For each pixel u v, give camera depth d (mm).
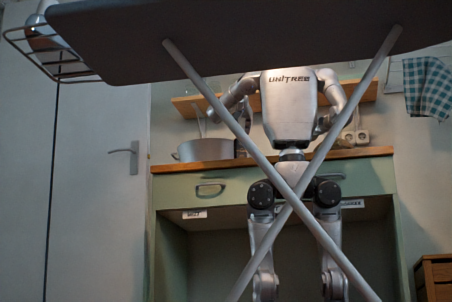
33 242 2729
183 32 1275
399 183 2634
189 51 1359
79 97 2931
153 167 2335
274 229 1167
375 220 2602
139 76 1481
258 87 2072
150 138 2959
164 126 2965
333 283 1808
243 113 2386
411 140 2687
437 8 1206
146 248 2619
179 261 2564
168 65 1426
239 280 1149
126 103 2855
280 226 1171
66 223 2721
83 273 2620
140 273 2557
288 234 2659
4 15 3223
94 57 1376
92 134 2843
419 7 1201
